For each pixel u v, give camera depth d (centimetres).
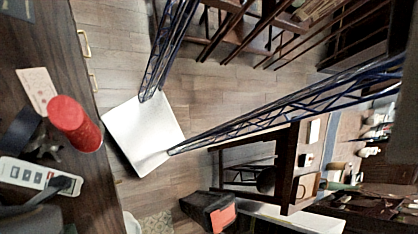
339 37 169.1
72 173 26.0
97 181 28.0
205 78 117.9
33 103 21.7
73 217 27.7
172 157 121.4
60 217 8.7
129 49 91.4
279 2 76.0
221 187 130.0
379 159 229.5
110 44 86.8
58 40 21.4
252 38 97.4
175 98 111.2
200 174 138.0
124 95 96.1
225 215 91.3
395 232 127.0
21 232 5.7
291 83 164.2
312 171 77.6
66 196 26.4
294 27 92.4
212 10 107.8
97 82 88.4
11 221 5.9
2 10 18.5
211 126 131.0
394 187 238.5
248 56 130.9
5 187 22.6
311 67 173.2
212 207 91.8
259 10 124.7
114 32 86.3
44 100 22.2
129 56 92.3
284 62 152.0
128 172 108.8
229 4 70.4
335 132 78.8
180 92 111.8
